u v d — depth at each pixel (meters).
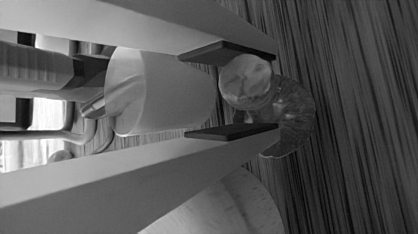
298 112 0.092
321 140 0.092
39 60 0.152
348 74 0.085
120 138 0.235
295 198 0.099
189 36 0.052
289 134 0.093
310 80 0.095
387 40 0.077
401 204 0.074
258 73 0.060
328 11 0.090
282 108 0.092
